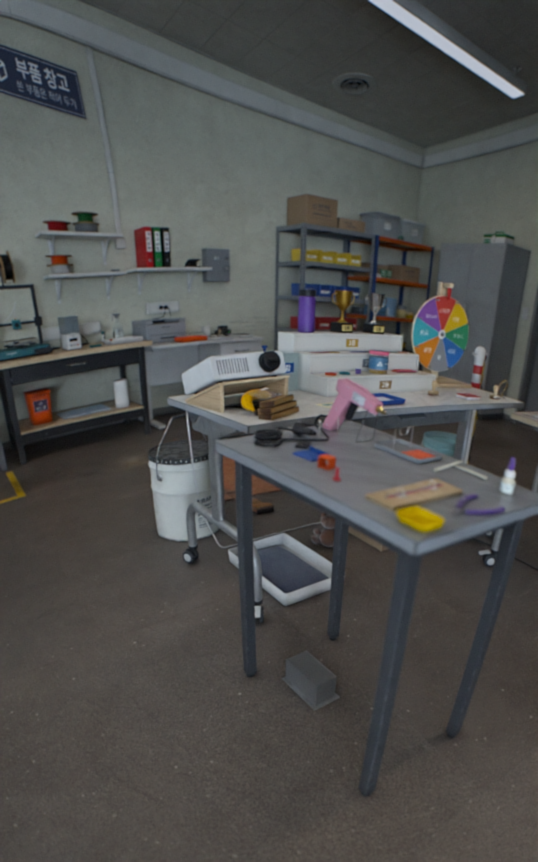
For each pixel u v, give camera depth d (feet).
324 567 7.025
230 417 4.761
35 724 4.640
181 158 10.448
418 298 16.866
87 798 4.035
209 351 13.080
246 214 12.133
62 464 10.874
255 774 4.352
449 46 8.741
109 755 4.416
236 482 4.014
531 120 11.381
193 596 6.475
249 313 14.171
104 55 8.817
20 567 7.026
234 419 4.692
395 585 2.945
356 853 3.785
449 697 5.187
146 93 9.452
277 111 10.917
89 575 6.844
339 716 4.931
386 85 10.442
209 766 4.394
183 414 6.913
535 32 8.503
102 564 7.089
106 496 9.165
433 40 8.598
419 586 6.876
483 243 12.586
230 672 5.367
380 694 3.473
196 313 13.215
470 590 6.869
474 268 13.210
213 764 4.414
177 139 10.189
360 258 13.714
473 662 4.147
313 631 5.979
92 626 5.913
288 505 8.867
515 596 6.819
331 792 4.234
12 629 5.820
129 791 4.129
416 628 6.109
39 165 9.081
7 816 3.802
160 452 7.194
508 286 13.071
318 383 5.763
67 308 11.035
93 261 10.715
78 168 9.464
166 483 7.078
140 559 7.212
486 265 12.859
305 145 11.856
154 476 7.135
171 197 10.828
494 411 16.027
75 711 4.813
